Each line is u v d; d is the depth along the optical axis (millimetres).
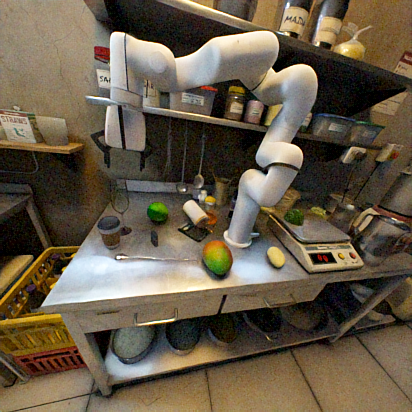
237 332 921
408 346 1224
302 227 701
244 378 934
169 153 774
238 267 570
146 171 948
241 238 656
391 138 1182
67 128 772
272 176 462
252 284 518
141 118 428
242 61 384
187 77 458
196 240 651
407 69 953
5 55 622
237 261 595
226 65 383
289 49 604
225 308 573
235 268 564
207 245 545
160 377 888
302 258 613
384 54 889
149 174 960
